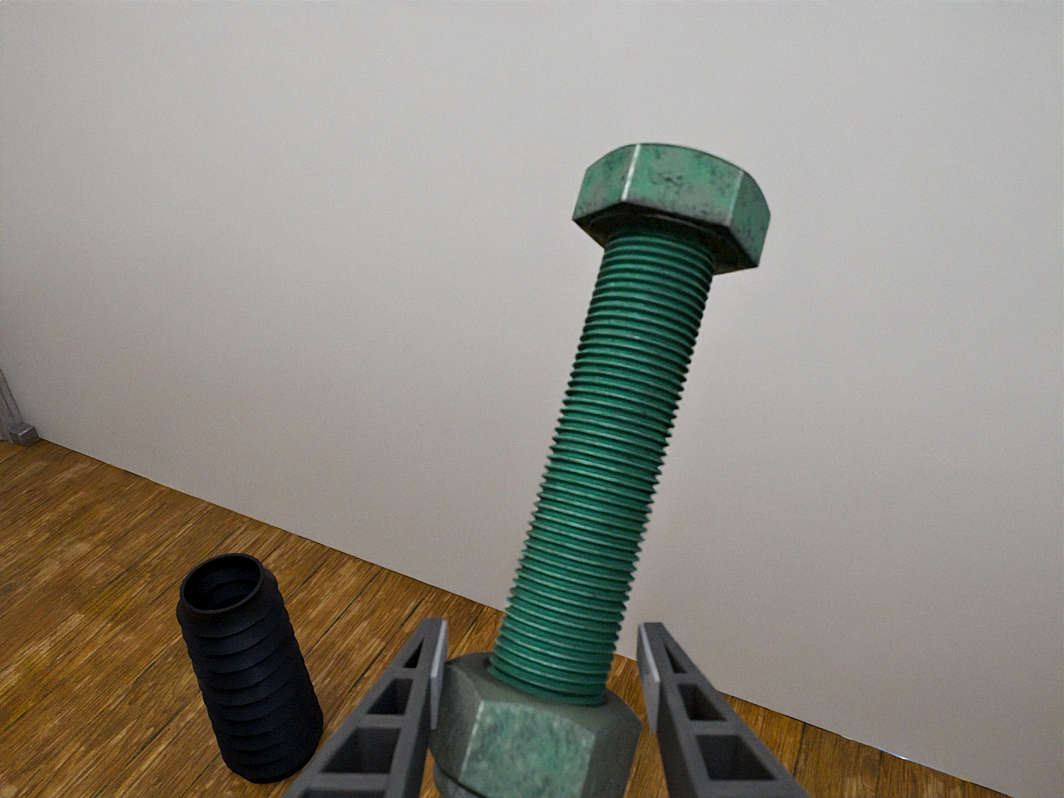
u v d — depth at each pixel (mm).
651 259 152
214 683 428
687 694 138
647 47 342
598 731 135
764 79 327
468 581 594
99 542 667
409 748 118
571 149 382
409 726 123
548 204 403
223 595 455
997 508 375
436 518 573
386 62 404
